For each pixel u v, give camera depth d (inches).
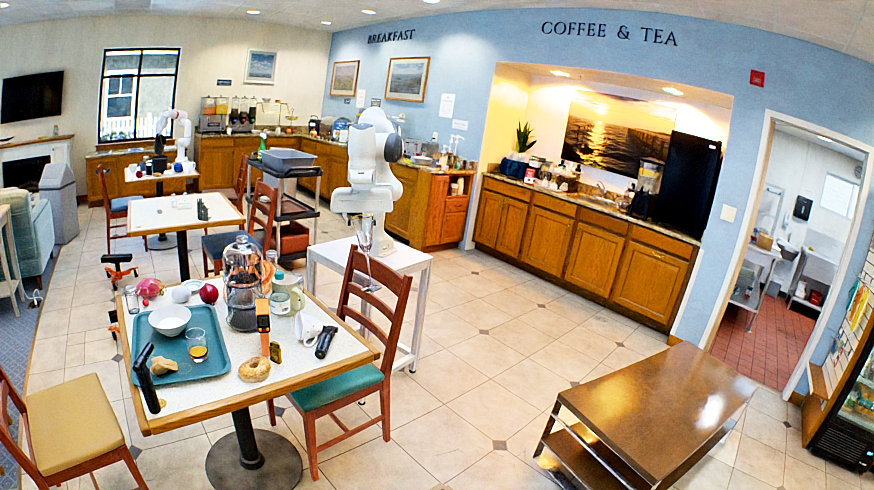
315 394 51.32
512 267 167.44
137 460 45.78
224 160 199.67
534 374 95.76
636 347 114.08
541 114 172.24
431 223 160.49
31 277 80.23
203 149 188.31
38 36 102.10
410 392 83.05
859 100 60.44
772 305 167.58
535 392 88.64
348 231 179.80
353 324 105.94
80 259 101.68
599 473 57.26
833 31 54.06
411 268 76.32
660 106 131.62
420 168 155.75
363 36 215.43
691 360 75.60
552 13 130.39
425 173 154.07
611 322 129.32
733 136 94.13
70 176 107.79
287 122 243.66
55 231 103.69
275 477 52.81
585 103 154.46
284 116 240.51
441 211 161.80
